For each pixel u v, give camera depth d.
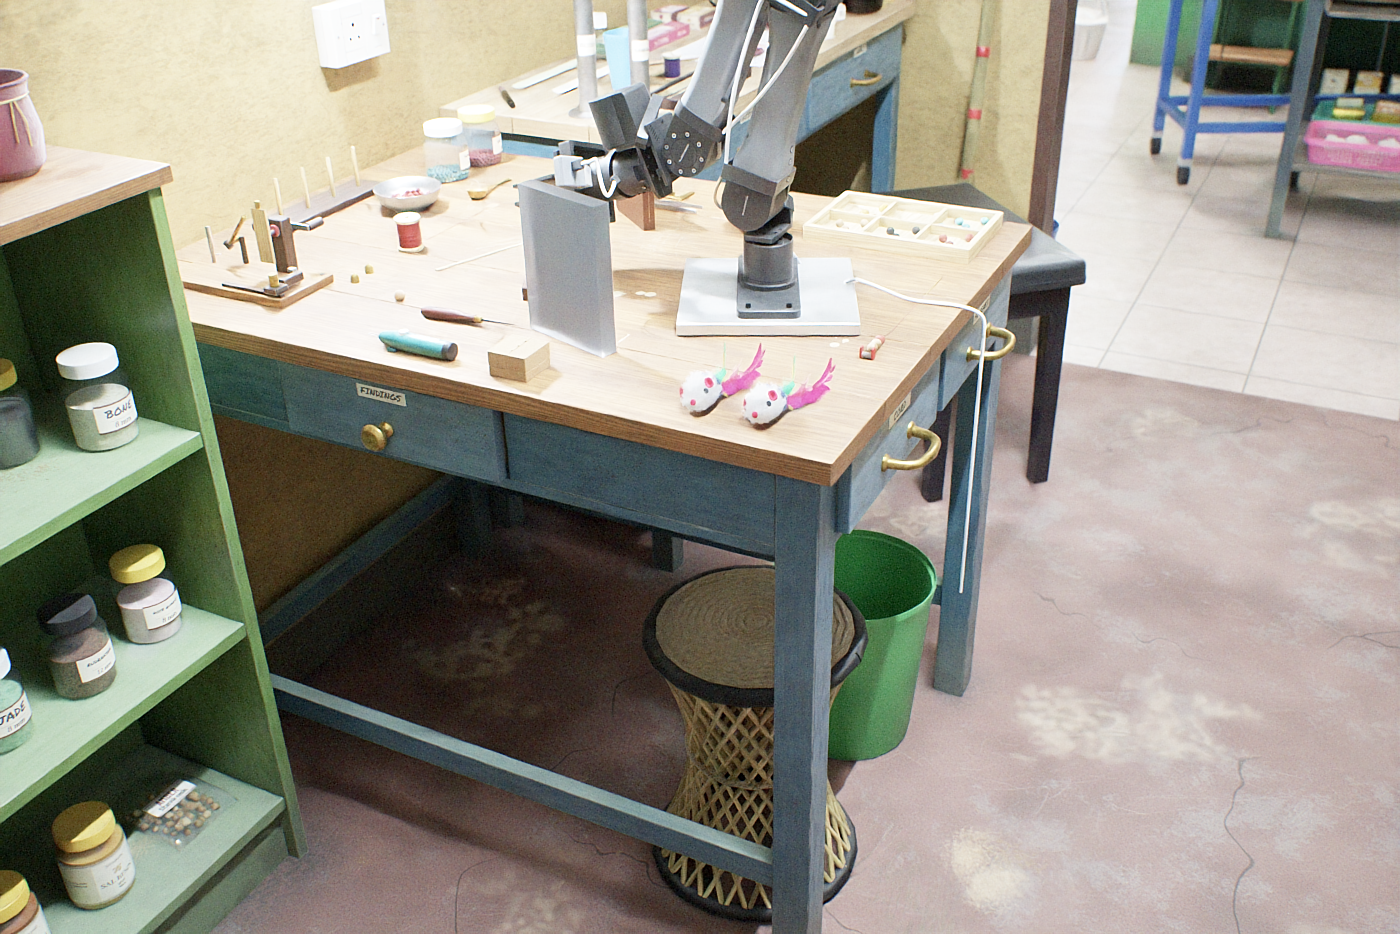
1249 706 2.207
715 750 1.761
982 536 2.120
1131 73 5.918
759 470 1.356
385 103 2.196
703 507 1.440
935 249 1.776
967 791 2.047
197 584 1.752
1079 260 2.587
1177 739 2.141
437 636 2.412
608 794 1.770
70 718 1.584
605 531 2.709
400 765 2.119
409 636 2.414
